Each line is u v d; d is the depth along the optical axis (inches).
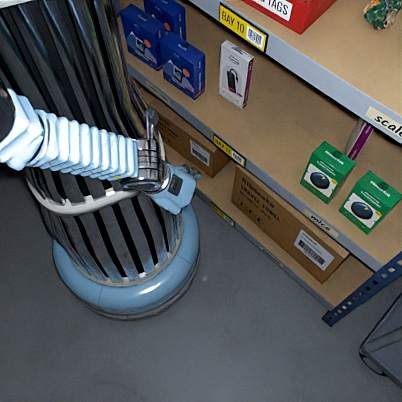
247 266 61.14
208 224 64.13
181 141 59.29
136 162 24.82
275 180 42.61
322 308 58.45
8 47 21.80
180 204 32.48
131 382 54.52
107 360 55.70
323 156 37.37
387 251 39.24
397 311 52.40
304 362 55.42
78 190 32.14
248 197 53.80
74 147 21.19
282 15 29.60
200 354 55.89
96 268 45.35
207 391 53.98
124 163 23.78
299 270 54.74
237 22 31.32
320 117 46.09
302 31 29.50
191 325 57.53
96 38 23.45
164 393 53.92
